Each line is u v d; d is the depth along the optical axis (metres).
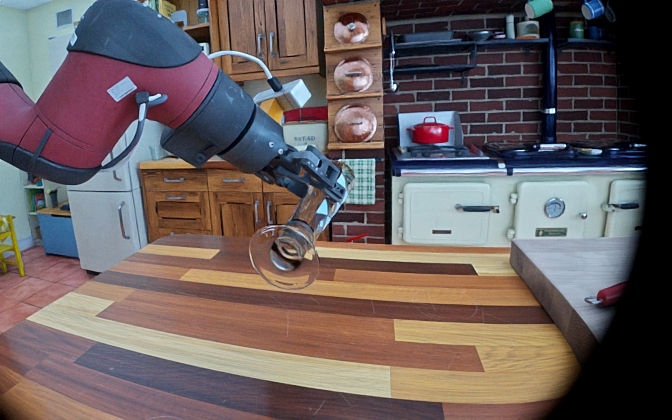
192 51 0.296
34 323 0.405
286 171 0.388
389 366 0.313
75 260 2.779
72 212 2.351
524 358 0.292
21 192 3.056
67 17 3.062
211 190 2.089
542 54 1.758
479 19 1.898
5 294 2.159
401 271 0.508
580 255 0.398
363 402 0.272
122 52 0.262
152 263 0.595
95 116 0.279
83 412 0.265
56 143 0.276
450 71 1.991
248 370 0.323
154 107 0.299
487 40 1.744
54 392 0.286
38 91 3.152
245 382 0.306
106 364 0.333
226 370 0.324
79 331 0.391
